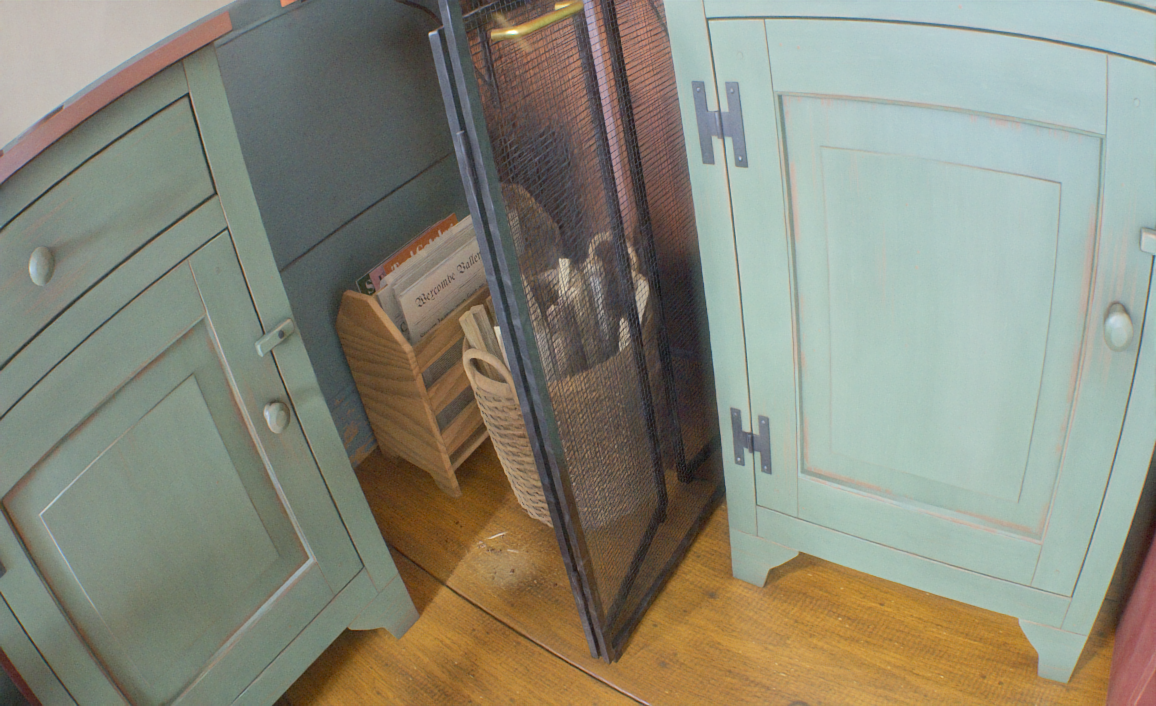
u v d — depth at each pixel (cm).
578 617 97.1
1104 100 39.8
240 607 76.7
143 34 87.1
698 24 62.0
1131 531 71.0
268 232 114.5
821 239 64.8
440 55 55.8
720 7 59.7
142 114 58.8
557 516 77.5
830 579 91.2
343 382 132.8
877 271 61.9
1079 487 54.7
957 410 61.9
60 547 54.9
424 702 89.6
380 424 130.1
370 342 116.7
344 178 126.2
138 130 58.7
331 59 118.8
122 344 60.8
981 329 56.7
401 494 127.2
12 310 48.6
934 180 54.0
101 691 58.6
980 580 67.9
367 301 110.9
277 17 107.6
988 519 65.1
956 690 70.8
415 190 140.6
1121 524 52.1
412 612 101.1
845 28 53.1
